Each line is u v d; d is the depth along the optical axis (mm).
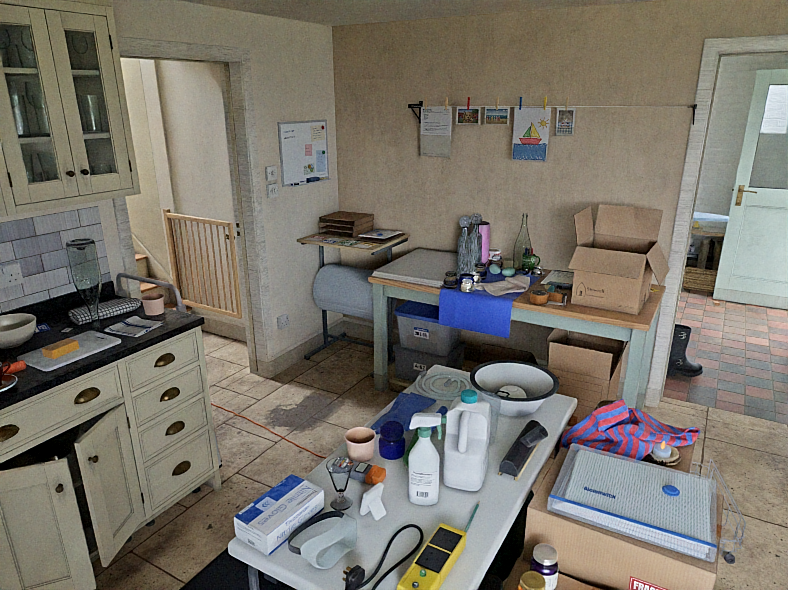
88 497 2049
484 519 1529
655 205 3186
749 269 5130
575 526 1496
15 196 2021
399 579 1341
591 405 3069
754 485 2804
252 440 3197
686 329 3776
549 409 2063
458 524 1512
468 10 3208
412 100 3734
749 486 2797
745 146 4864
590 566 1508
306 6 3031
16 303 2395
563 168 3378
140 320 2431
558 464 1736
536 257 3557
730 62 5703
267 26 3366
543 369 2134
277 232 3742
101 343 2194
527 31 3255
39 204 2096
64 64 2090
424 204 3915
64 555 1984
